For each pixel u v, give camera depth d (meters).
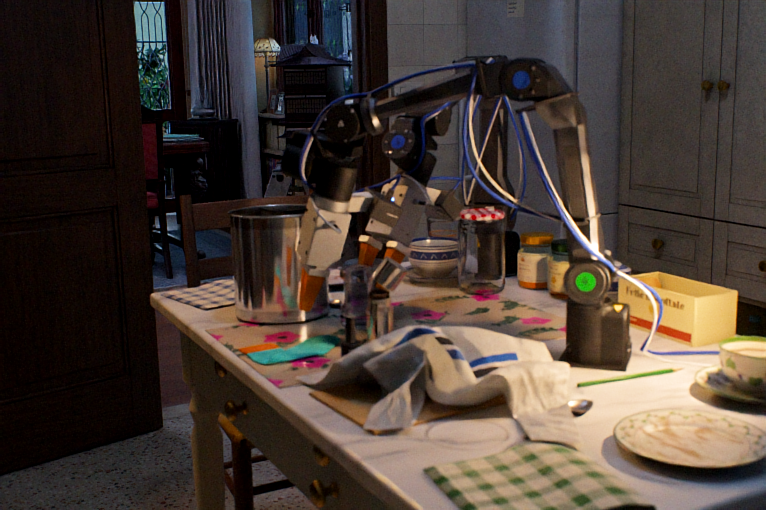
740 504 0.915
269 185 4.135
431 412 1.145
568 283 1.296
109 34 2.934
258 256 1.550
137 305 3.118
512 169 3.436
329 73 5.117
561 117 1.267
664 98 3.044
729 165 2.834
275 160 7.588
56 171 2.880
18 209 2.814
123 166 3.022
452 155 3.703
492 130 1.860
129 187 3.045
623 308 1.303
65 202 2.909
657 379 1.263
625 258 3.290
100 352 3.056
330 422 1.132
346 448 1.055
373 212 1.429
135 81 3.012
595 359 1.316
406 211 1.549
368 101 1.363
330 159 1.418
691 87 2.936
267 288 1.556
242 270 1.573
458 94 1.318
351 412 1.150
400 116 1.553
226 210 2.315
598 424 1.108
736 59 2.773
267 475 2.852
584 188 1.281
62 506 2.674
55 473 2.899
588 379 1.269
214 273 2.304
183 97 8.152
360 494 1.131
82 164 2.943
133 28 2.985
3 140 2.764
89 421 3.056
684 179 3.004
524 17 3.275
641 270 3.224
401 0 3.496
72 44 2.865
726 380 1.232
